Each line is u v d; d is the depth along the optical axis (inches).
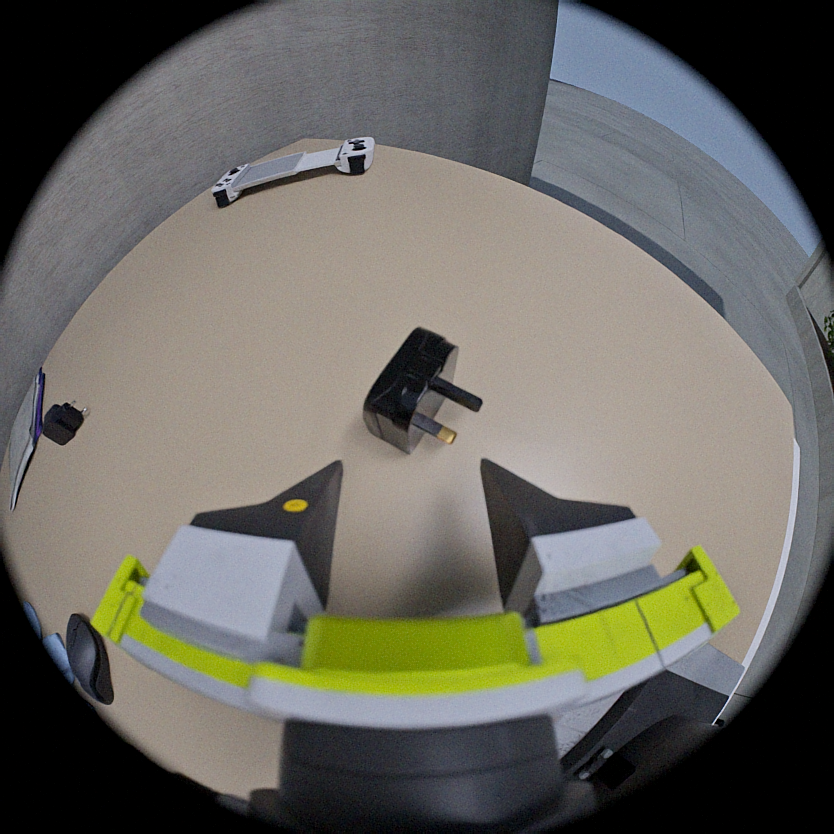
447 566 5.99
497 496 4.09
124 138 6.72
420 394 5.23
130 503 6.24
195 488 6.56
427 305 8.70
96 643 3.54
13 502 4.89
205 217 12.25
